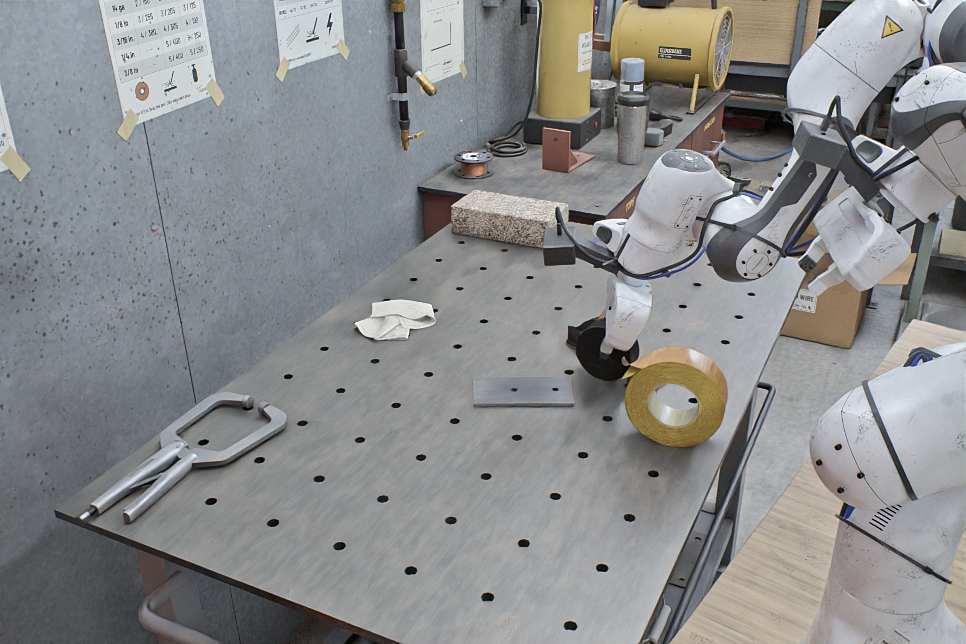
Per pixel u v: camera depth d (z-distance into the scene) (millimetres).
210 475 1295
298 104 1843
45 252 1375
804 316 3399
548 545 1155
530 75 2821
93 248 1454
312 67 1860
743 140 5622
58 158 1364
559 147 2375
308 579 1111
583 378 1503
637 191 2364
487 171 2408
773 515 1283
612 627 1035
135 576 1683
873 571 923
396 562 1134
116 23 1410
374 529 1188
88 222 1435
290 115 1827
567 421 1395
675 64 2851
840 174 5048
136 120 1481
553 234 1406
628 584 1093
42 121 1328
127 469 1311
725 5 3419
